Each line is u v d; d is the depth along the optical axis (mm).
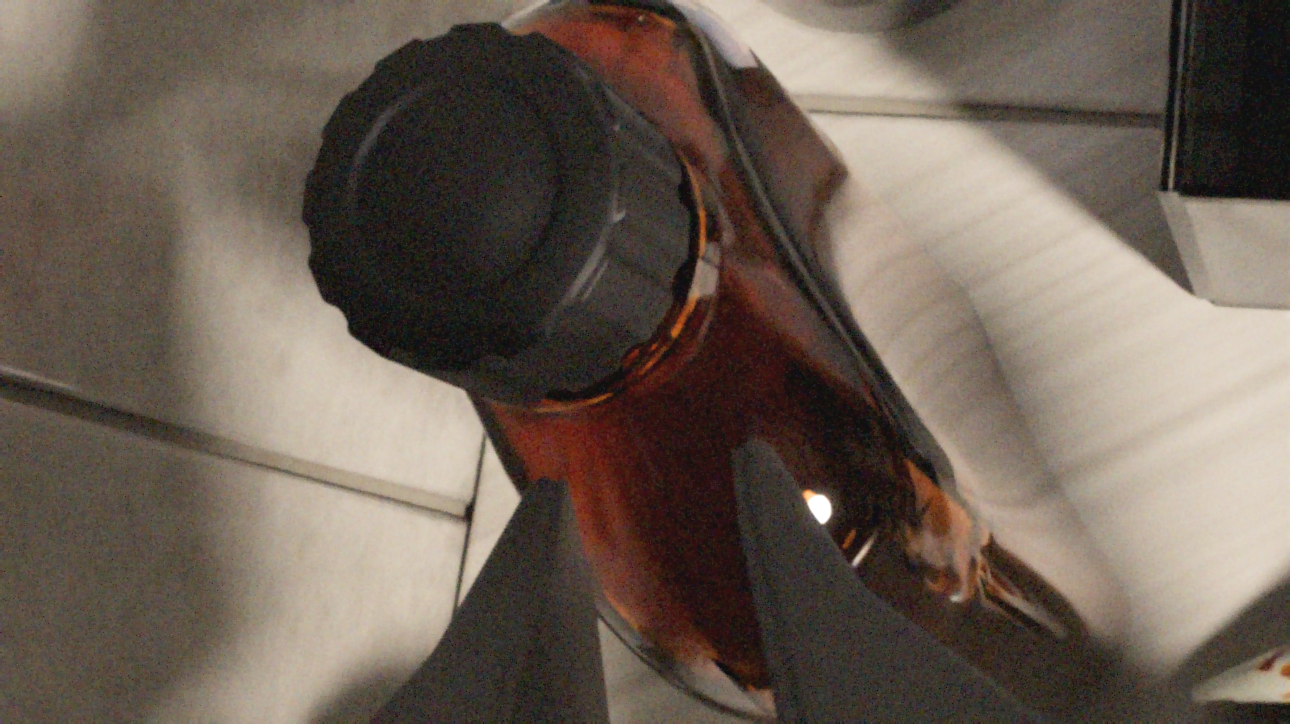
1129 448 345
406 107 165
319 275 166
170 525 299
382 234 163
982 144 366
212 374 306
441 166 161
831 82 381
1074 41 363
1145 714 334
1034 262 358
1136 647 337
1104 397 348
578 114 158
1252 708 326
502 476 391
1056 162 360
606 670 374
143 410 290
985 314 360
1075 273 355
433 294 161
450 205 159
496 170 159
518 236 158
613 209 157
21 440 264
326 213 166
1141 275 350
